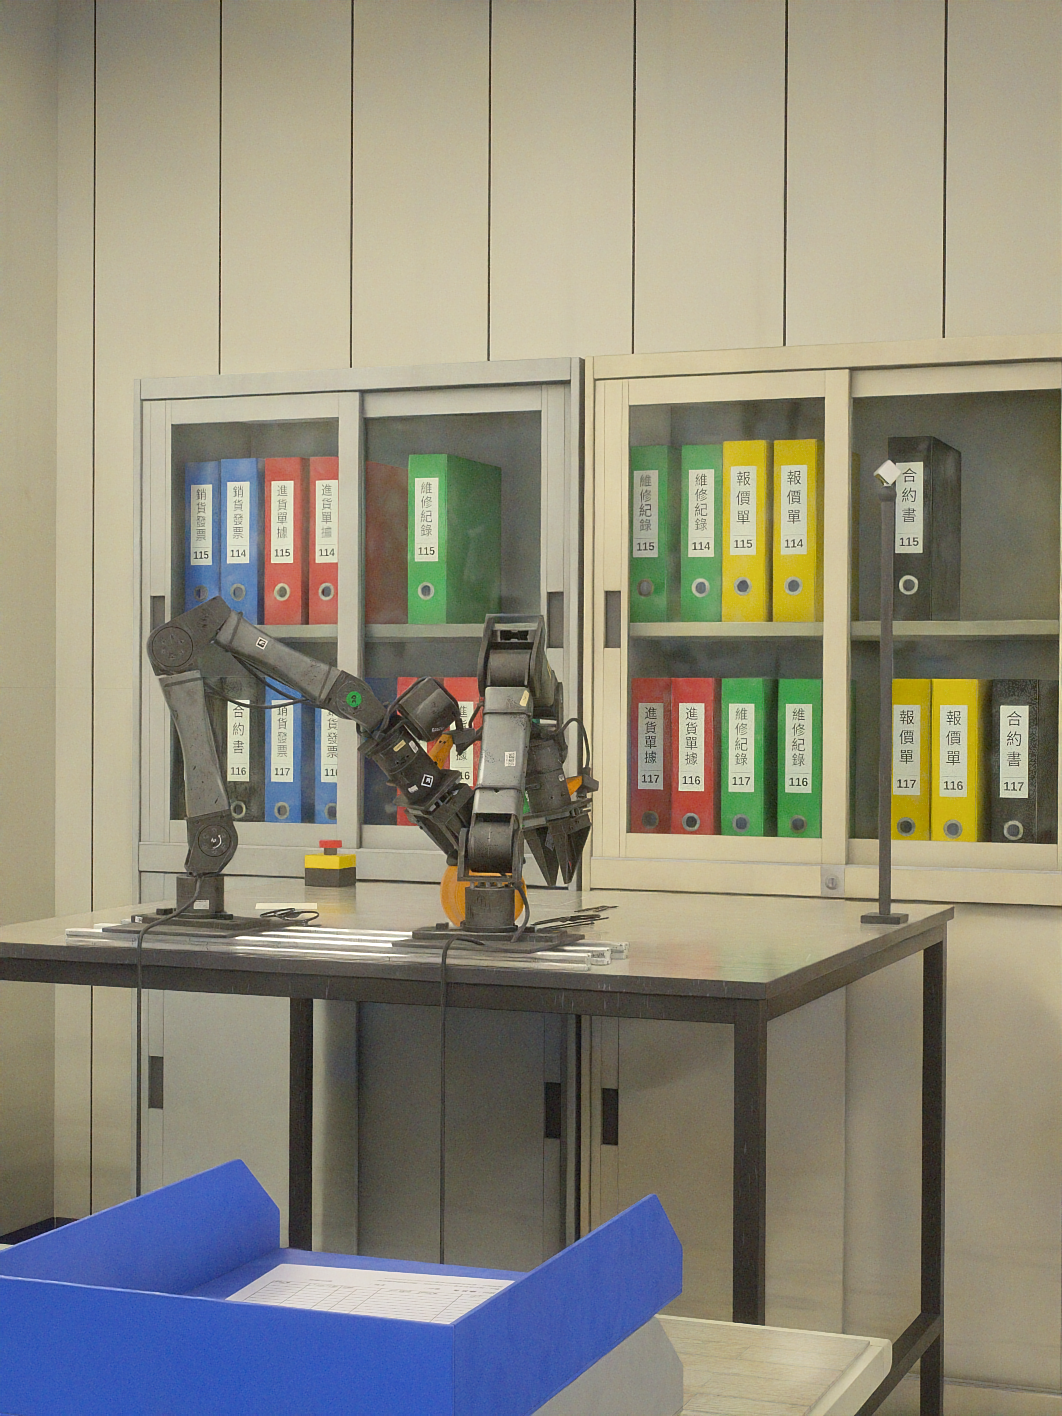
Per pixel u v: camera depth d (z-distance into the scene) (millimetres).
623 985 2835
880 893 3499
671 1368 1292
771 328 4434
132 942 3103
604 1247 1186
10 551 4854
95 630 4980
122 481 4953
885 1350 1701
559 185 4588
